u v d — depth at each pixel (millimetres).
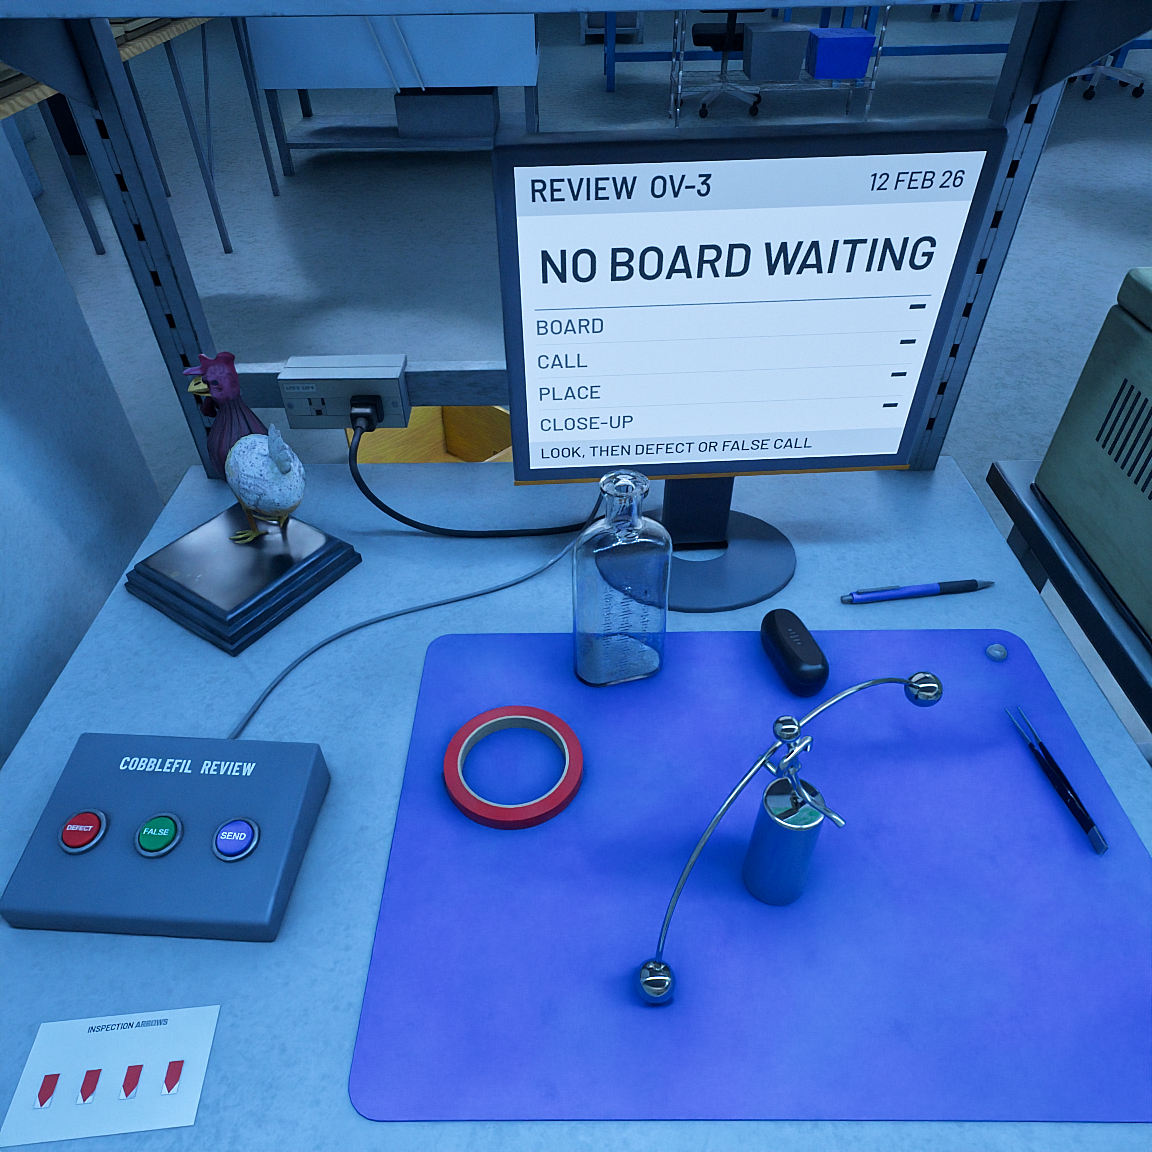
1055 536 794
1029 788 581
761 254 562
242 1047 465
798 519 821
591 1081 447
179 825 528
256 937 504
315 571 740
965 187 540
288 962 500
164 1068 457
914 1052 456
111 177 689
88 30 622
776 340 604
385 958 499
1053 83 624
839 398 639
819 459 676
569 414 636
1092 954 495
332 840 561
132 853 522
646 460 667
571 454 660
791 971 489
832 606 726
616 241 551
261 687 665
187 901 502
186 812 538
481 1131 433
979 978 485
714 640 694
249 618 695
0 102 2276
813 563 770
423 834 561
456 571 769
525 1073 451
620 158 518
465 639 699
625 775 594
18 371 740
